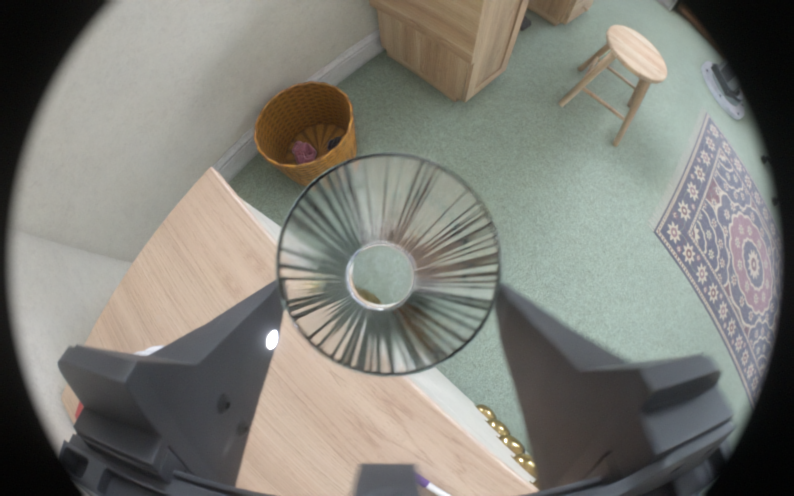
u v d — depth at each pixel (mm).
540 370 91
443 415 390
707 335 1145
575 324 1203
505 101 1352
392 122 1355
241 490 55
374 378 400
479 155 1317
